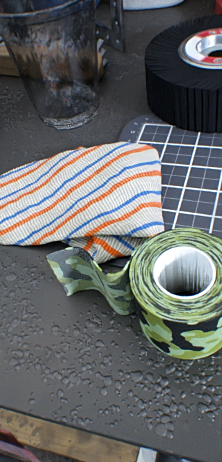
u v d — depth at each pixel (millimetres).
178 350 206
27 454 290
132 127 355
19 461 219
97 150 308
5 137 377
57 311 246
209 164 309
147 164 289
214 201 283
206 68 323
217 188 291
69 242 274
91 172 297
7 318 248
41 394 214
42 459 962
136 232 250
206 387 205
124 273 200
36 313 247
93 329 234
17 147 364
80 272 234
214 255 194
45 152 353
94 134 360
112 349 225
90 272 232
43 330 239
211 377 207
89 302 246
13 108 408
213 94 305
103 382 214
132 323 233
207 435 190
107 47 465
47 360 226
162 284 220
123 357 221
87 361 222
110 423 200
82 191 289
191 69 326
